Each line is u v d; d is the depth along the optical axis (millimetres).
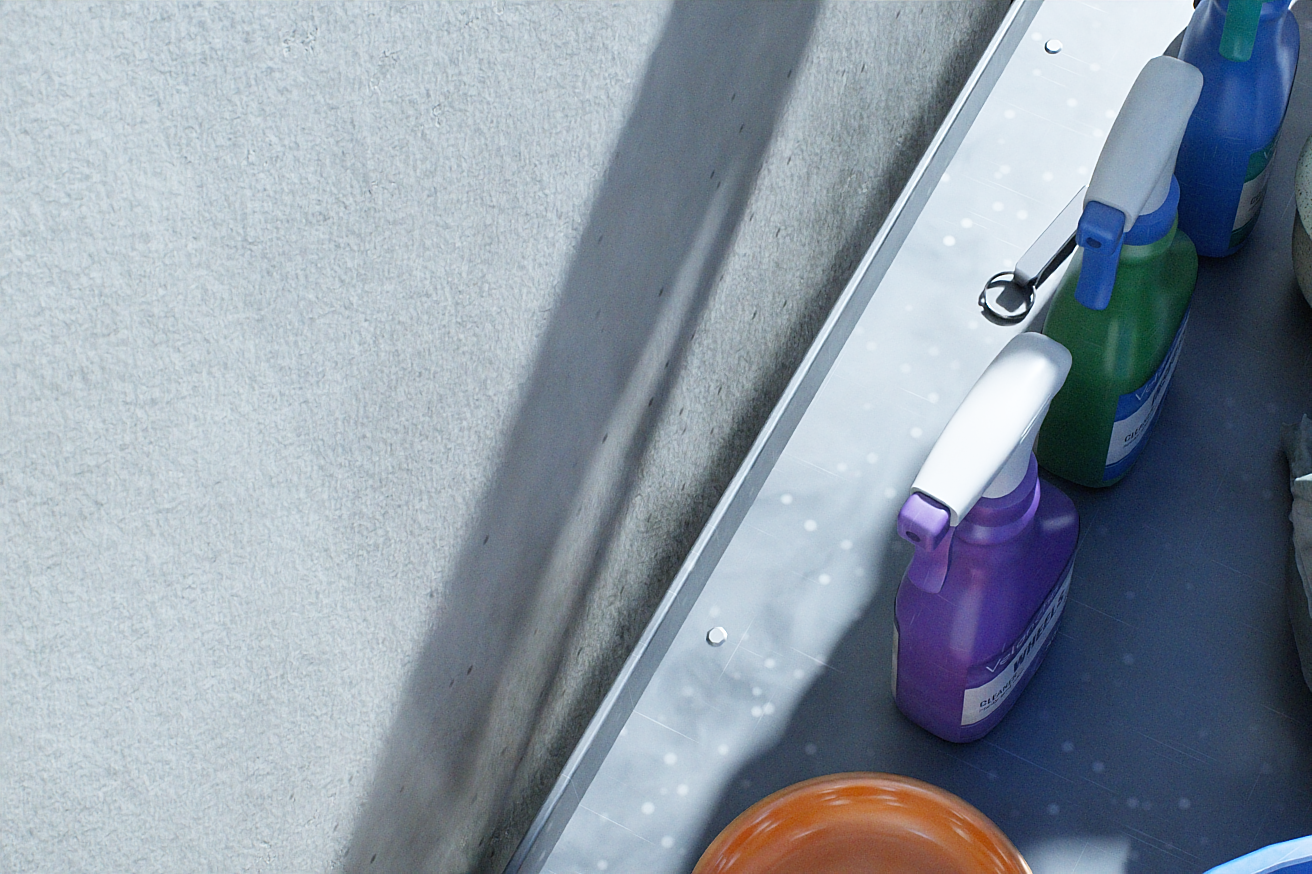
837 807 1050
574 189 801
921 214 1204
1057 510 998
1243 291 1181
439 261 722
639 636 1107
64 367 544
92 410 564
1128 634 1100
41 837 626
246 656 708
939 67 1183
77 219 523
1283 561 1115
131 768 663
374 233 672
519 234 772
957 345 1170
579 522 955
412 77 652
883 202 1192
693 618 1107
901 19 1083
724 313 1020
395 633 816
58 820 632
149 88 528
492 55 695
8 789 598
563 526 938
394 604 804
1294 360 1163
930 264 1191
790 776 1072
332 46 601
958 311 1178
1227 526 1124
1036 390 873
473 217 732
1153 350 1038
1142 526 1125
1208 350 1167
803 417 1153
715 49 871
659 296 931
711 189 935
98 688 625
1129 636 1100
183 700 678
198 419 618
